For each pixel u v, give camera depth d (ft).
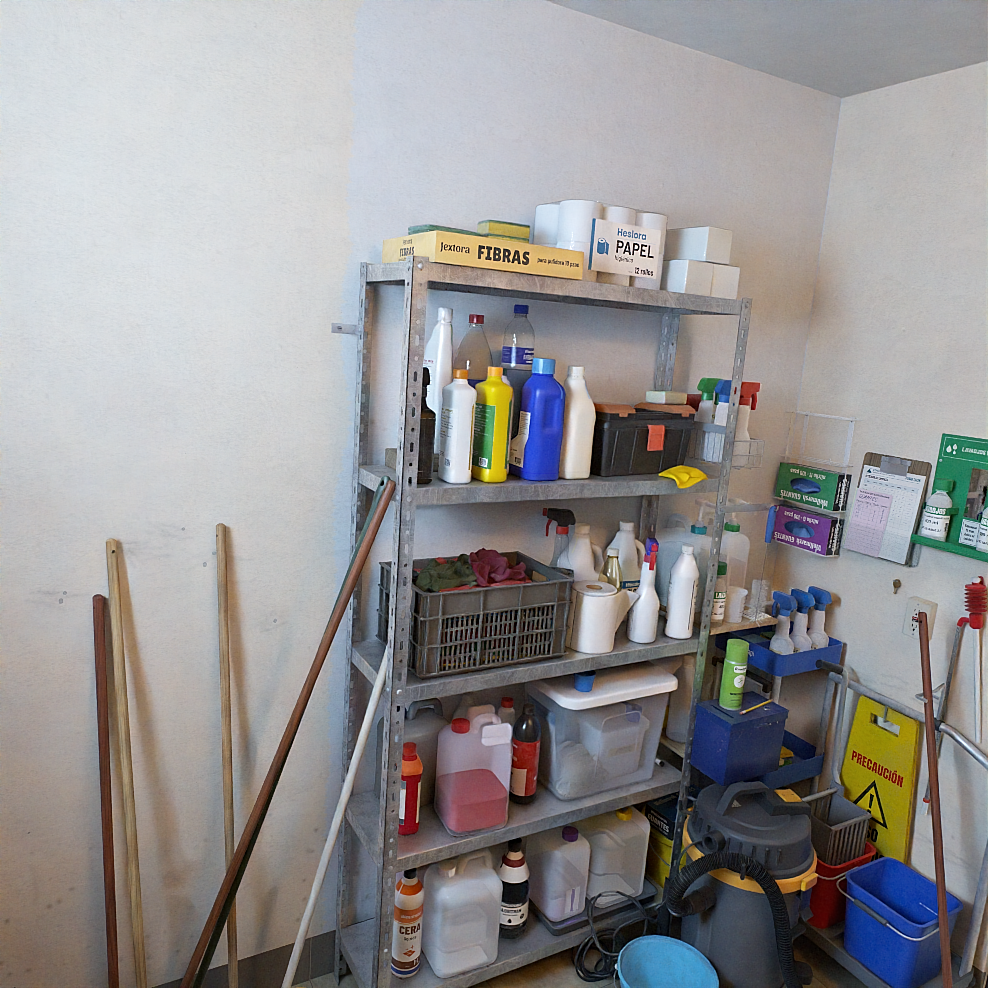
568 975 7.828
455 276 5.666
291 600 6.691
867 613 8.579
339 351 6.462
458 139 6.598
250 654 6.610
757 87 8.037
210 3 5.519
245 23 5.651
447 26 6.365
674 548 8.145
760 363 8.847
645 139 7.505
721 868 7.090
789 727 9.536
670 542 8.199
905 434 8.137
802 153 8.517
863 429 8.549
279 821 7.053
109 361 5.658
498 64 6.638
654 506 8.496
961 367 7.620
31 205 5.246
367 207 6.340
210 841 6.768
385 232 6.452
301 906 7.340
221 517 6.268
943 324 7.757
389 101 6.258
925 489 7.927
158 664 6.255
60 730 5.993
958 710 7.760
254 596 6.527
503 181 6.873
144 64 5.399
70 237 5.390
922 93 7.861
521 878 7.416
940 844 7.175
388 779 6.231
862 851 8.285
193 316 5.870
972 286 7.508
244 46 5.678
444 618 6.244
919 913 7.825
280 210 6.021
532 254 5.879
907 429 8.116
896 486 8.185
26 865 6.069
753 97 8.037
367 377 6.553
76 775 6.117
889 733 8.213
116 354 5.671
